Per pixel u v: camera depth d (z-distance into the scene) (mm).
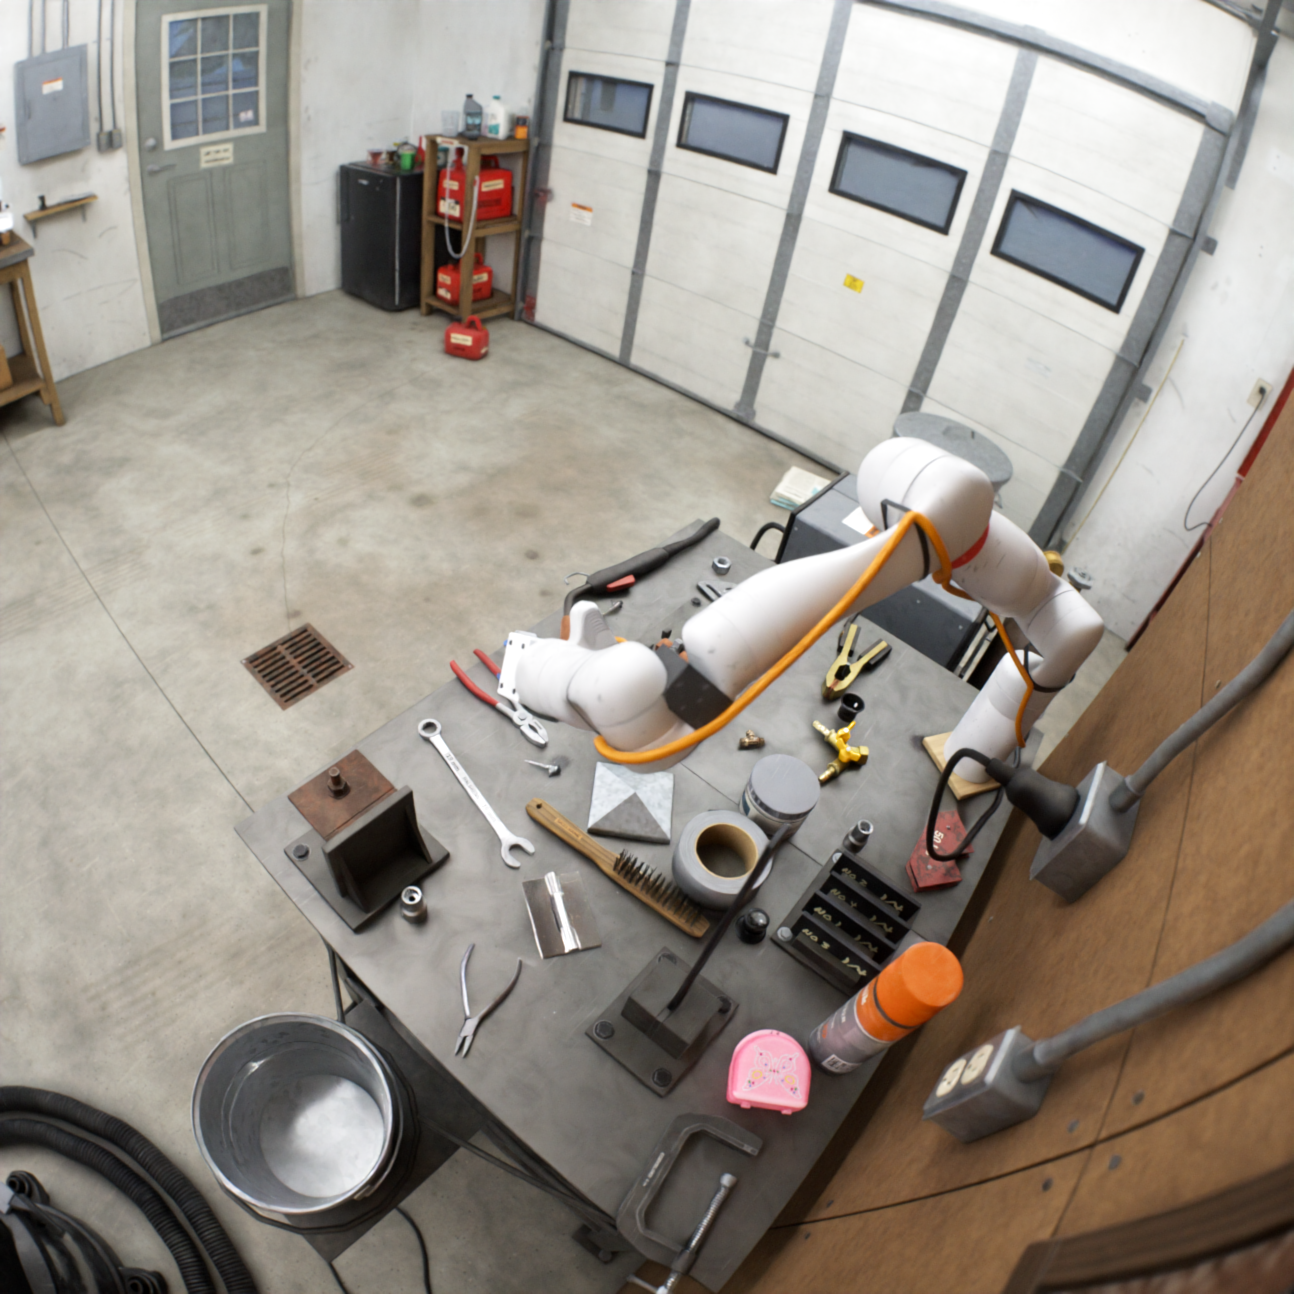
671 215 3272
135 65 2559
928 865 927
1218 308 1999
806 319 3119
